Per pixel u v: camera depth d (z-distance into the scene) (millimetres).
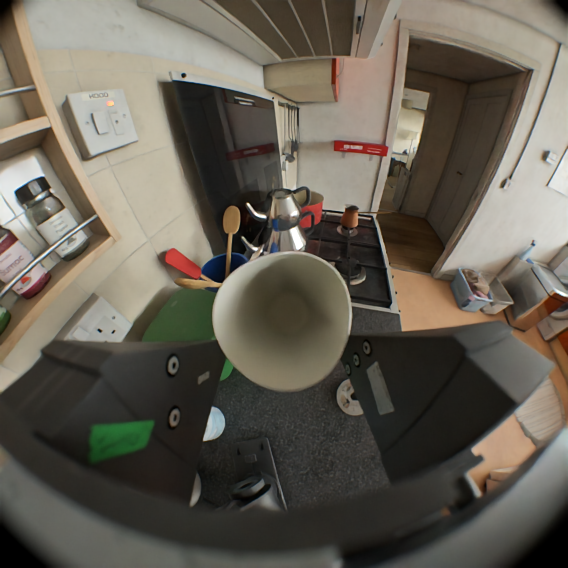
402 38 500
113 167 194
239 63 383
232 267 465
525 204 789
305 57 427
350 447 239
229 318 113
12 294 88
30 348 104
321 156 1236
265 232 534
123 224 237
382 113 885
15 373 80
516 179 729
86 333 164
